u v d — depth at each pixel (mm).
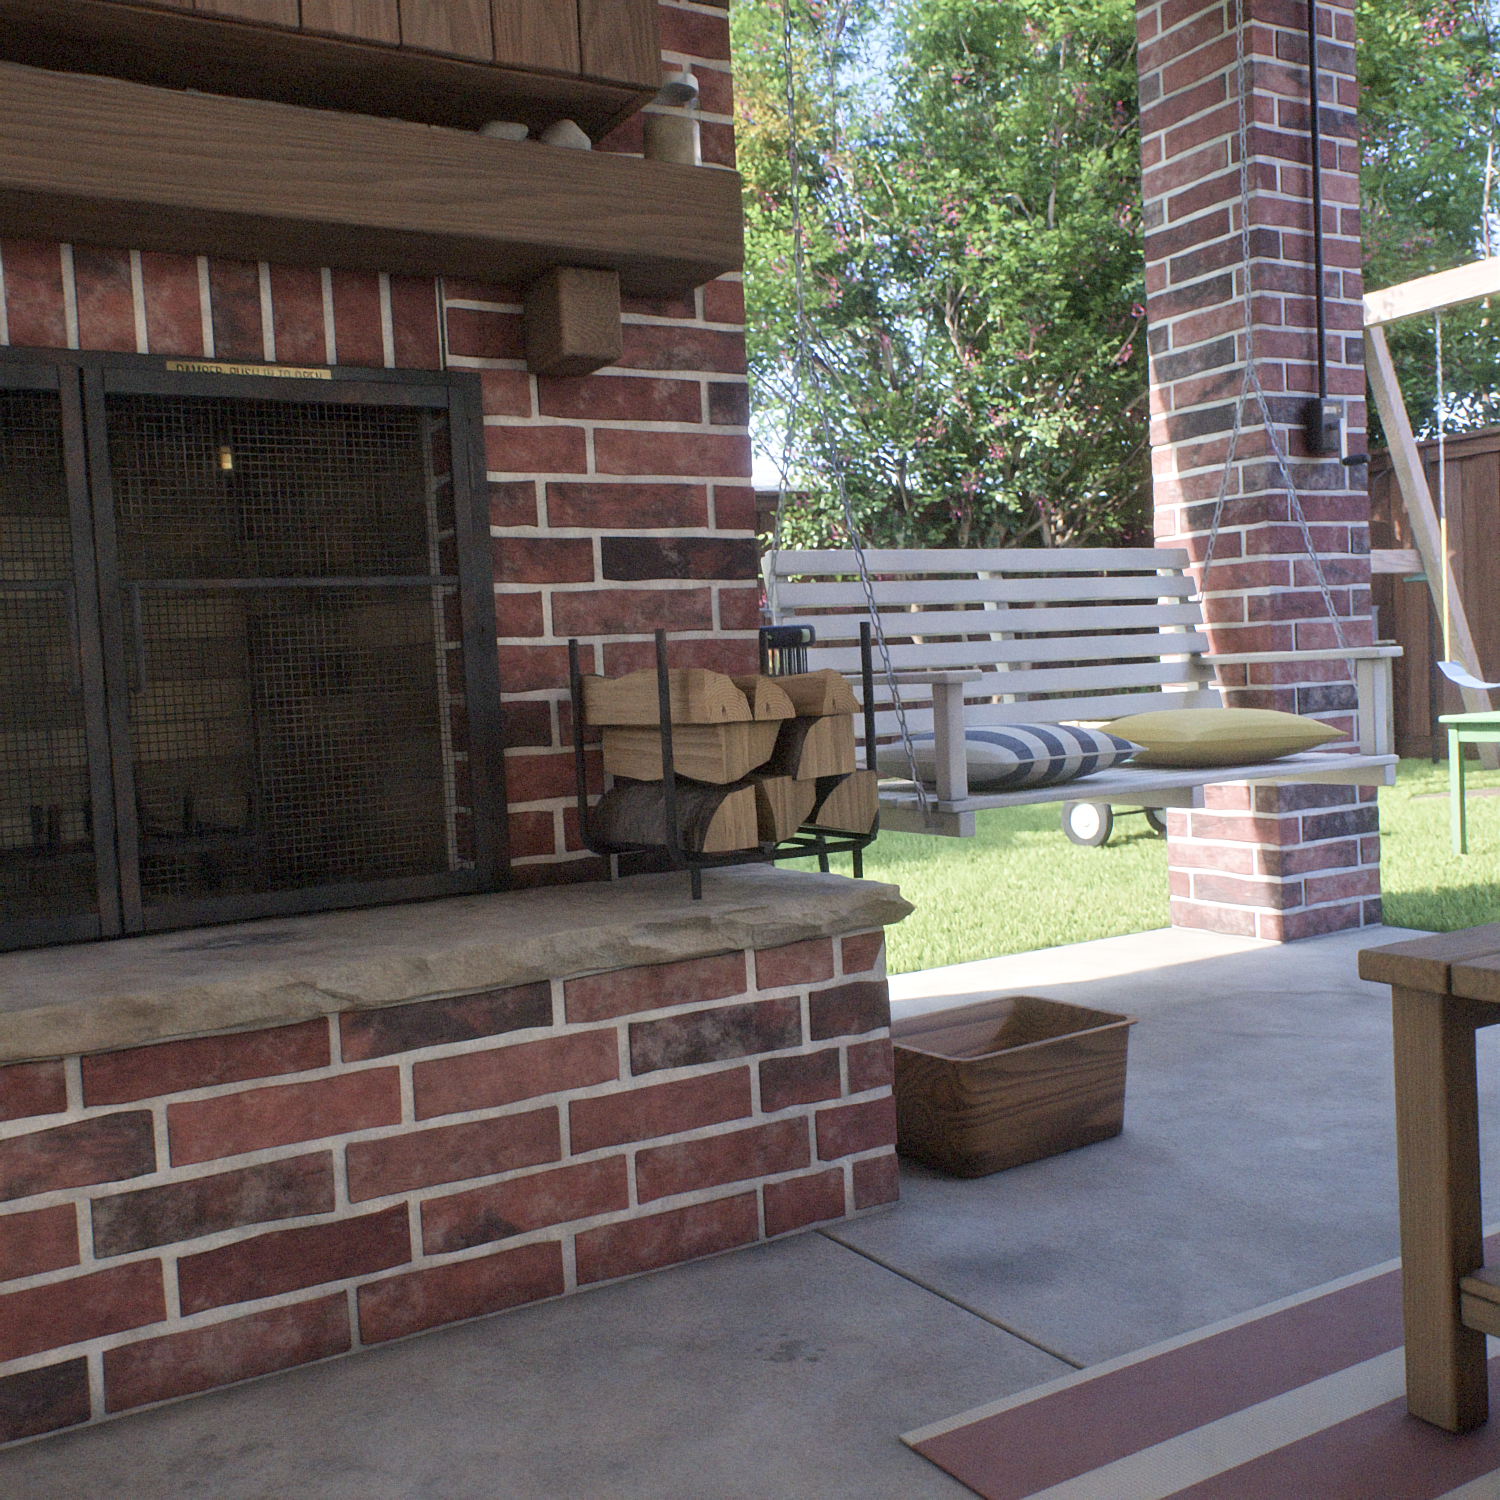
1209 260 3704
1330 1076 2508
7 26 1715
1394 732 9096
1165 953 3618
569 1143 1767
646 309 2230
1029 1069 2133
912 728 3199
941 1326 1633
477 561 2092
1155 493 3905
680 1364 1576
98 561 1837
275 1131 1598
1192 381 3772
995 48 7947
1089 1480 1304
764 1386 1517
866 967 1972
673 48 2246
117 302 1871
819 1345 1603
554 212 1936
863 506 8412
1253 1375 1478
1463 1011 1346
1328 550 3711
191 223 1781
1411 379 9528
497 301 2116
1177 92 3756
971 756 2798
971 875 4983
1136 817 6610
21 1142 1478
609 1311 1718
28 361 1811
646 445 2234
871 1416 1445
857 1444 1394
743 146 8054
